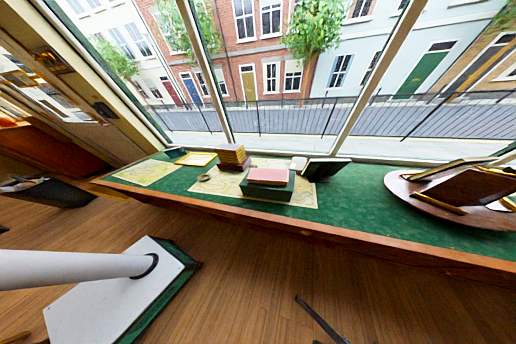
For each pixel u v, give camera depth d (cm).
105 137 146.5
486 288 73.2
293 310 70.6
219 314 71.0
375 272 82.3
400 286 76.1
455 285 75.0
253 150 115.3
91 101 101.7
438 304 69.2
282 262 90.1
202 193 78.1
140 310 56.2
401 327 63.6
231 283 82.0
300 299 69.9
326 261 89.0
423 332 62.0
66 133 162.4
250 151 117.3
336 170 73.9
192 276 81.8
